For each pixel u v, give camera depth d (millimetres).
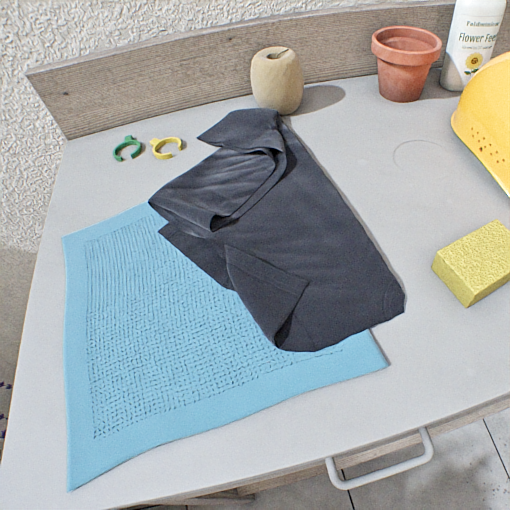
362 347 308
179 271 358
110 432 271
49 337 323
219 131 487
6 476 254
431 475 1010
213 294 342
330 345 309
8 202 592
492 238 339
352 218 376
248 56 491
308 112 509
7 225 629
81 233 391
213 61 482
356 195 412
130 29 443
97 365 304
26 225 644
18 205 604
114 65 443
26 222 639
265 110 470
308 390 289
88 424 274
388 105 515
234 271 338
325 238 367
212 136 481
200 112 522
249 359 306
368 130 480
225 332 320
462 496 971
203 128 497
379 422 277
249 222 381
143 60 450
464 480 996
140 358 308
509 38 563
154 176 444
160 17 443
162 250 374
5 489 249
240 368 302
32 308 342
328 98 529
